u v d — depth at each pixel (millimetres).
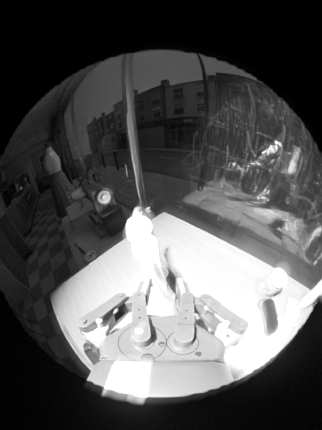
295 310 146
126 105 425
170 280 337
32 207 2513
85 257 543
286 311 168
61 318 215
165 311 267
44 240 1702
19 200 1612
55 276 1164
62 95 750
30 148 2795
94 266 378
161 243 454
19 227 1593
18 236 1103
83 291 302
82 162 1473
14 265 691
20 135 844
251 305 240
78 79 381
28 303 704
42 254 1435
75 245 626
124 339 52
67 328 195
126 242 465
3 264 414
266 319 174
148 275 159
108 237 684
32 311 644
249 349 133
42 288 979
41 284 1020
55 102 847
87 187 608
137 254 183
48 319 680
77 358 424
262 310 205
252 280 300
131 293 308
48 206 2911
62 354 366
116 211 628
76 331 197
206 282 322
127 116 343
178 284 131
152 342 51
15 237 1044
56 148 4051
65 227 783
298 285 217
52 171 1029
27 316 516
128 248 441
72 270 1268
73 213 713
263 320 184
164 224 540
